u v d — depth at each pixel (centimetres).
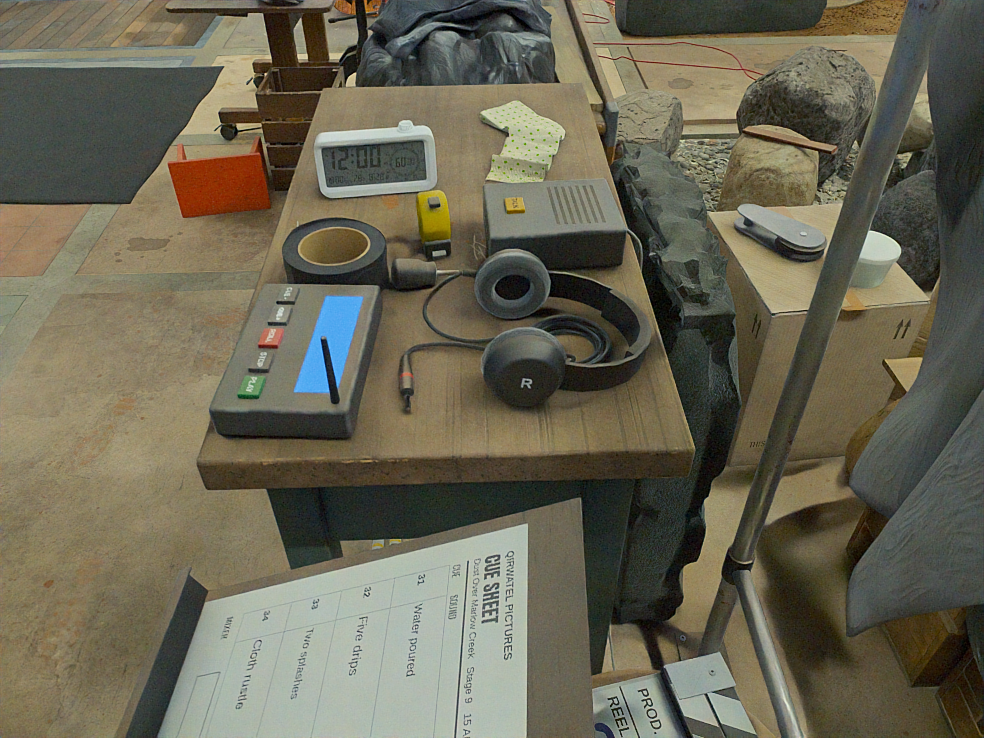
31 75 369.9
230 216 270.9
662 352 82.4
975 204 62.0
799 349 96.8
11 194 282.9
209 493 178.1
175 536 169.2
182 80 362.5
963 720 131.9
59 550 166.7
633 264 94.8
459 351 82.8
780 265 165.5
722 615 134.4
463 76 178.2
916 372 128.9
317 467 72.0
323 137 104.0
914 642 139.8
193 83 360.2
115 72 371.3
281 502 81.4
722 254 175.2
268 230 263.7
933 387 60.6
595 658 104.4
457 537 56.1
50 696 142.6
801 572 160.7
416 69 179.6
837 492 176.4
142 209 275.2
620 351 82.6
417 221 102.9
